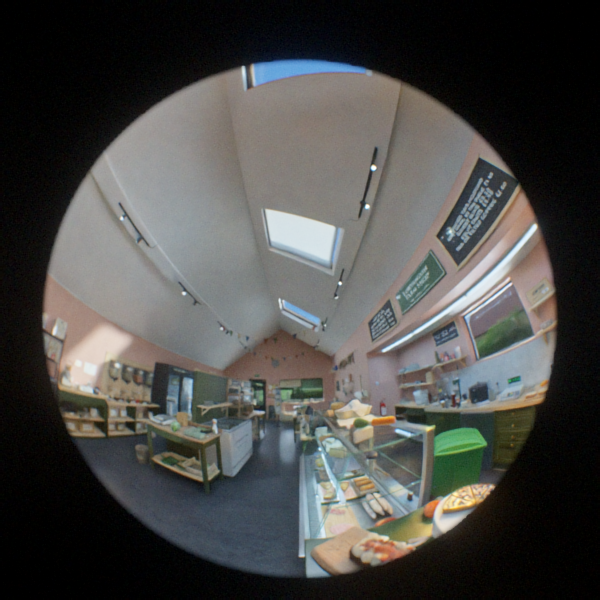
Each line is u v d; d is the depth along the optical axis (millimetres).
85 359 1023
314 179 1665
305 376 7639
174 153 958
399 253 1946
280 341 8478
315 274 3497
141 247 1622
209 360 6052
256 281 4665
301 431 1989
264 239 3345
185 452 1579
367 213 1670
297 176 1720
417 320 1930
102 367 1432
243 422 2530
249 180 2064
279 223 2867
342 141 1029
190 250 2512
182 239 2218
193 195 1750
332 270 3238
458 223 887
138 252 1674
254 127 1107
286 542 416
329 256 2977
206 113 676
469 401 1205
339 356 6435
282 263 3796
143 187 1018
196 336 4463
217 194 2032
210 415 2305
